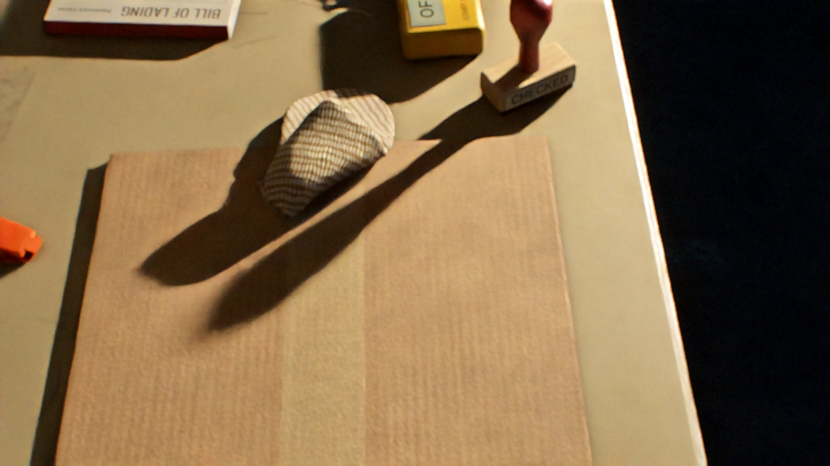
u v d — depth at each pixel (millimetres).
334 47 1007
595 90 967
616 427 770
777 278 2082
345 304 830
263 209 887
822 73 2405
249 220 881
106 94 977
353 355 803
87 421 775
